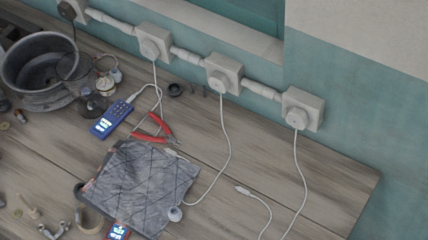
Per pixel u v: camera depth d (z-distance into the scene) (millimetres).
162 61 1434
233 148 1309
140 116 1382
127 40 1456
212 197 1243
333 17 958
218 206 1230
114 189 1242
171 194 1245
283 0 1094
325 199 1218
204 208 1230
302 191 1233
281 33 1176
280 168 1270
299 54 1090
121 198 1238
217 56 1246
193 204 1235
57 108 1380
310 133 1291
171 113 1379
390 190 1283
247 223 1202
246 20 1210
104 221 1232
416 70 942
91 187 1255
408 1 841
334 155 1277
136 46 1453
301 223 1192
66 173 1308
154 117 1365
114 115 1372
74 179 1297
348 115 1152
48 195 1279
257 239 1180
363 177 1240
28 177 1310
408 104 1020
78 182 1292
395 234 1432
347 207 1204
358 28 944
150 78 1446
